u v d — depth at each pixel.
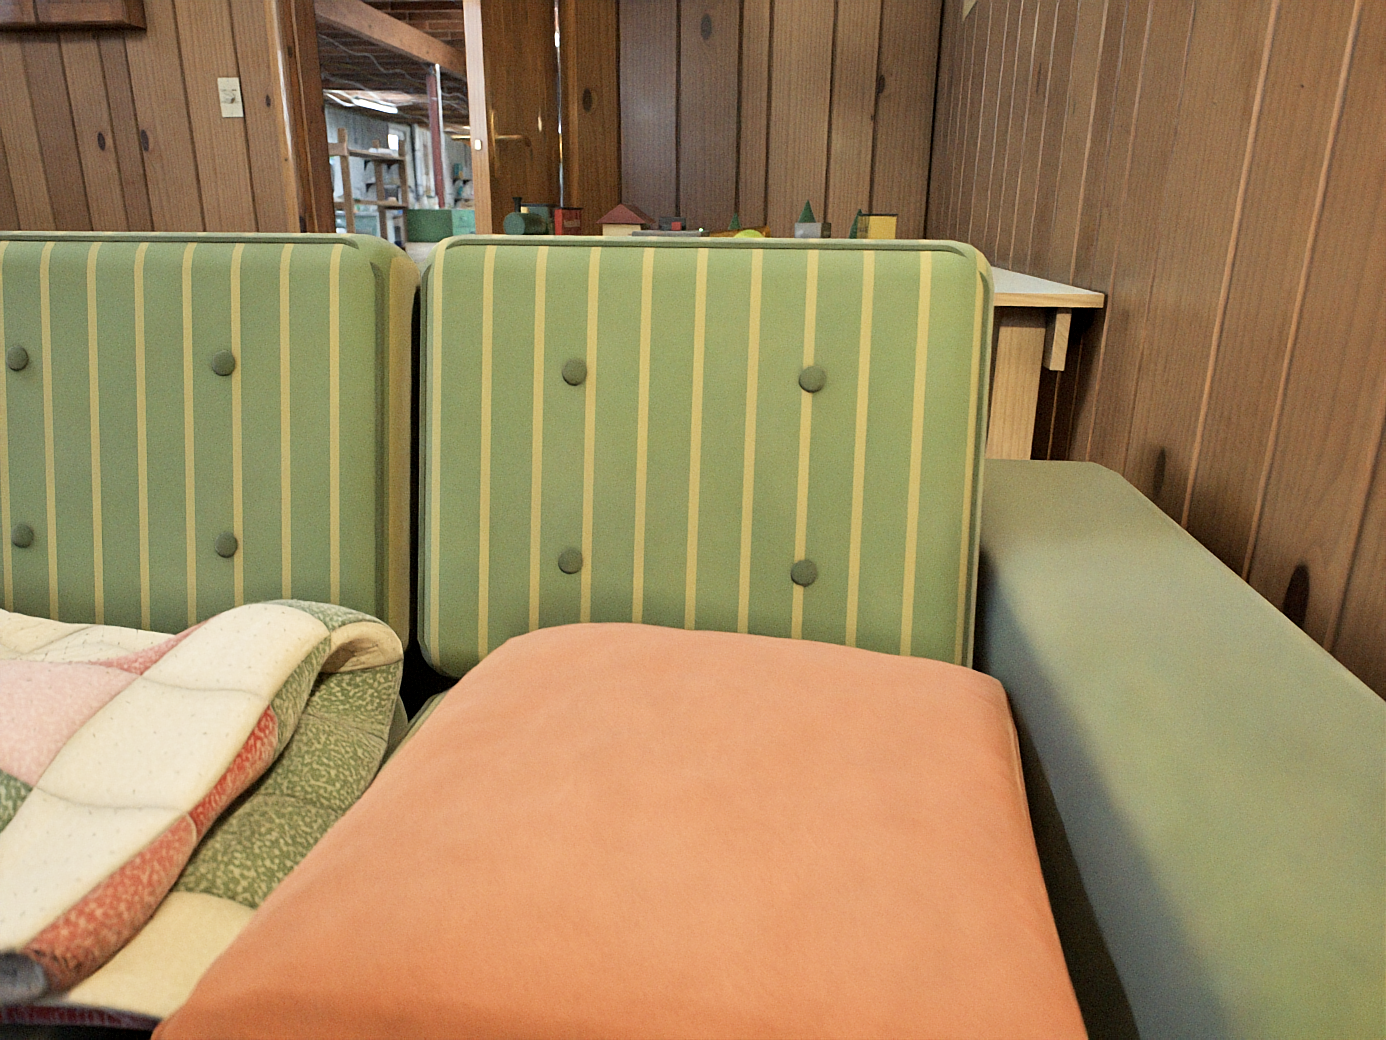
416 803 0.490
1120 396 1.115
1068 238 1.350
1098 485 0.923
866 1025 0.375
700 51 2.761
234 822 0.587
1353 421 0.651
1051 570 0.715
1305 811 0.431
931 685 0.621
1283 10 0.771
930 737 0.551
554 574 0.799
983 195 1.982
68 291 0.827
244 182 3.030
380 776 0.557
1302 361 0.719
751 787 0.483
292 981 0.416
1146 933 0.432
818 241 0.771
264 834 0.579
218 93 2.956
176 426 0.826
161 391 0.825
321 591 0.824
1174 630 0.612
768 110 2.794
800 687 0.582
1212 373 0.879
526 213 1.653
